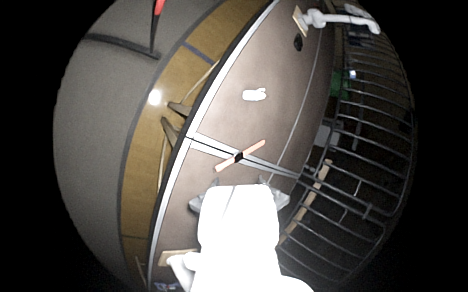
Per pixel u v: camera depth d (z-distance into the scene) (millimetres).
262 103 450
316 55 645
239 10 953
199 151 356
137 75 701
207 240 106
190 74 969
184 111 512
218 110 354
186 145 325
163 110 931
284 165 708
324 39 712
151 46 534
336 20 286
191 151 340
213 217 133
